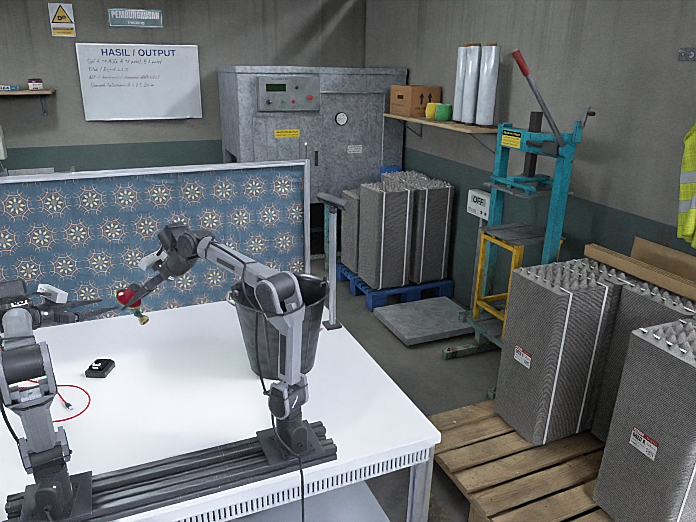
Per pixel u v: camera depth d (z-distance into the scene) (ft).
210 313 6.883
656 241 8.095
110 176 6.119
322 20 15.856
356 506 6.121
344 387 5.353
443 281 13.510
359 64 16.747
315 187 14.337
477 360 10.762
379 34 15.630
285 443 4.216
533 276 7.223
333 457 4.329
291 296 3.993
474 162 12.142
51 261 6.216
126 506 3.708
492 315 10.485
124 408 4.942
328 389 5.314
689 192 7.244
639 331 5.788
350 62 16.613
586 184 9.230
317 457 4.291
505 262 11.546
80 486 3.803
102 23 13.689
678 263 7.768
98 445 4.448
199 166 6.484
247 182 6.853
